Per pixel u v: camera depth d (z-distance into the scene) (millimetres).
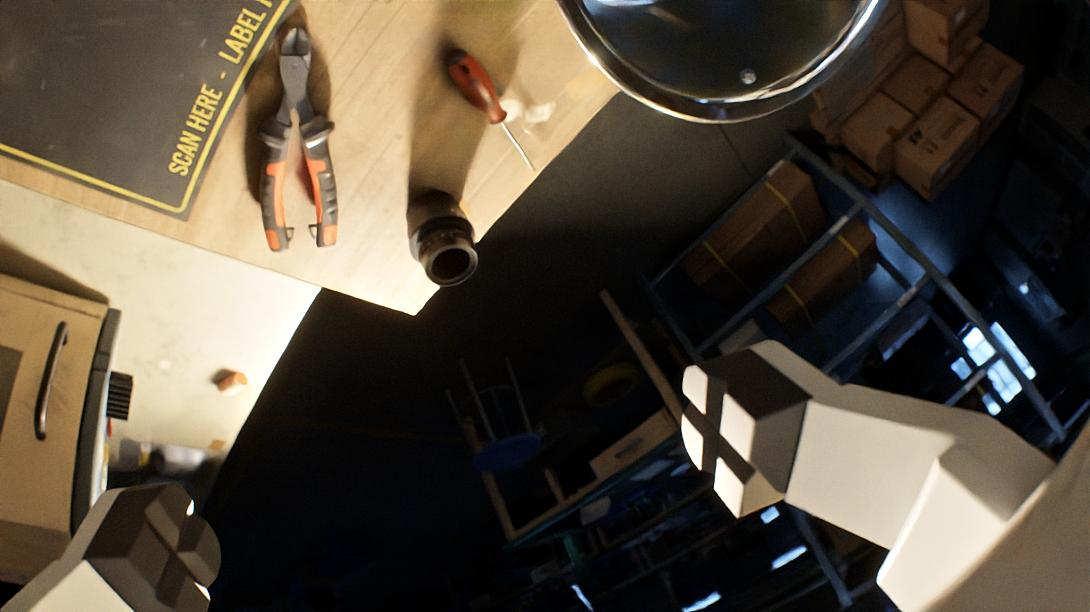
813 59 204
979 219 4360
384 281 483
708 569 8588
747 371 58
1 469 196
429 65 331
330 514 2798
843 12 191
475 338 1977
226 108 279
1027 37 1840
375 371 1872
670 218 1888
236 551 2759
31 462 224
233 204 341
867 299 4128
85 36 181
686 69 213
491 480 2216
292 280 487
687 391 66
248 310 488
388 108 345
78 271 337
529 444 1882
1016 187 3438
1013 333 5715
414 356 1902
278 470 2148
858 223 1506
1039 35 1872
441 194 424
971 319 1122
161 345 458
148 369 472
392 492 2872
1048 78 2297
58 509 225
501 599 4584
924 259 1269
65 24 165
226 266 432
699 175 1754
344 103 325
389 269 474
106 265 353
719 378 58
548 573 4284
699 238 1900
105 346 348
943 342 6198
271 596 3726
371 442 2287
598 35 154
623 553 4458
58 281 328
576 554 2081
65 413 276
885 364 7381
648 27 240
